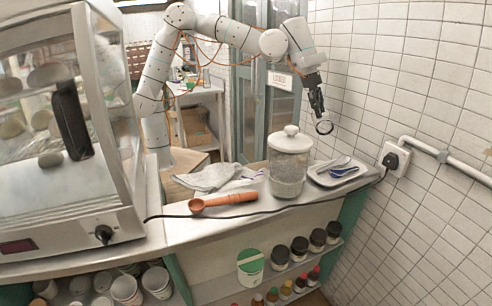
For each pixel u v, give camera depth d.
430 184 0.446
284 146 0.418
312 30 0.742
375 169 0.601
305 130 0.954
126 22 3.625
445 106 0.373
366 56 0.558
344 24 0.593
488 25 0.223
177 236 0.387
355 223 0.729
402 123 0.502
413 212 0.505
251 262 0.582
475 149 0.320
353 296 0.789
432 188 0.442
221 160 2.314
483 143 0.300
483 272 0.296
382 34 0.481
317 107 0.663
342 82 0.682
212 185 0.701
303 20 0.587
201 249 0.549
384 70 0.514
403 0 0.382
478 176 0.307
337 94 0.719
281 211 0.455
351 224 0.731
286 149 0.412
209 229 0.407
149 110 0.803
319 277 0.987
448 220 0.400
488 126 0.283
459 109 0.341
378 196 0.629
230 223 0.422
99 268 0.323
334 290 0.922
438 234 0.428
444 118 0.383
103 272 0.586
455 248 0.378
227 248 0.593
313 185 0.537
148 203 0.472
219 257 0.600
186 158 1.134
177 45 0.733
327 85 0.756
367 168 0.582
